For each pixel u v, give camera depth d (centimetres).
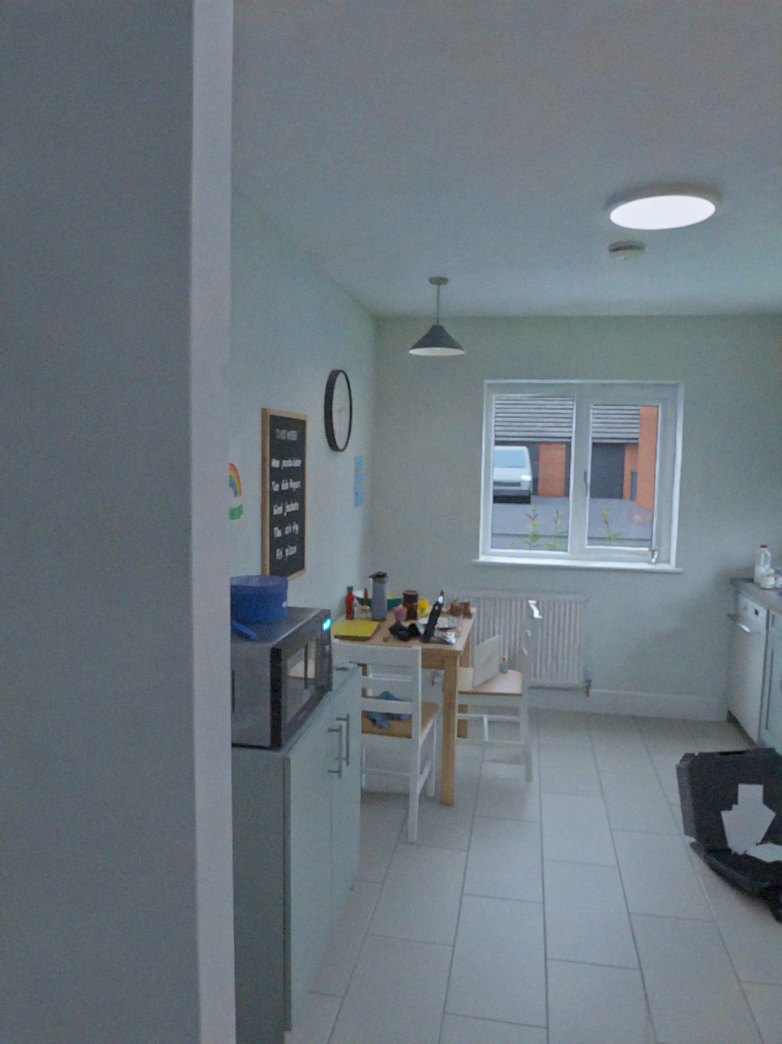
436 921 247.2
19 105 27.7
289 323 294.3
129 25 26.4
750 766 300.1
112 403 27.9
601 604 450.3
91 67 26.9
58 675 29.5
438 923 246.1
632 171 212.2
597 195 233.2
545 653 452.0
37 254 28.1
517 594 451.8
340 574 392.3
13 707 30.2
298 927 190.3
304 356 315.7
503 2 132.5
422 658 329.6
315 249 304.5
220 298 29.2
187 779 28.6
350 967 223.5
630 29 139.7
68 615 29.2
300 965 193.1
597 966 225.0
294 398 304.4
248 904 185.4
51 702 29.7
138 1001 30.1
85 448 28.3
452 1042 194.1
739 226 259.2
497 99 170.7
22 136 27.8
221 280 29.2
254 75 161.2
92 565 28.7
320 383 341.6
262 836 182.8
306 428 314.2
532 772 367.8
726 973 221.1
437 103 173.5
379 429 466.8
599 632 452.1
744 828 287.0
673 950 232.4
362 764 345.4
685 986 215.7
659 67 153.5
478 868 280.3
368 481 454.1
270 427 272.3
